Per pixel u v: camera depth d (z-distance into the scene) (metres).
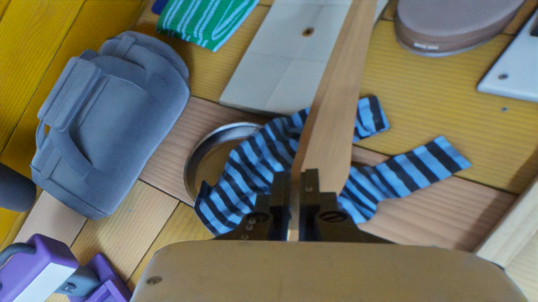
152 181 0.694
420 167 0.473
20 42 0.645
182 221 0.645
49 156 0.644
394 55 0.515
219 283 0.119
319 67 0.550
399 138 0.494
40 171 0.654
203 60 0.682
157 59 0.571
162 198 0.676
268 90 0.586
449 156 0.458
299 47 0.572
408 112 0.494
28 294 0.548
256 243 0.135
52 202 0.829
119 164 0.616
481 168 0.443
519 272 0.400
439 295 0.094
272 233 0.160
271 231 0.157
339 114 0.283
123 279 0.690
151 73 0.573
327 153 0.293
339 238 0.135
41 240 0.526
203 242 0.146
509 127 0.437
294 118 0.556
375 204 0.473
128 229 0.704
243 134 0.596
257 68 0.603
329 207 0.162
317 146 0.234
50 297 0.781
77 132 0.618
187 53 0.704
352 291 0.101
